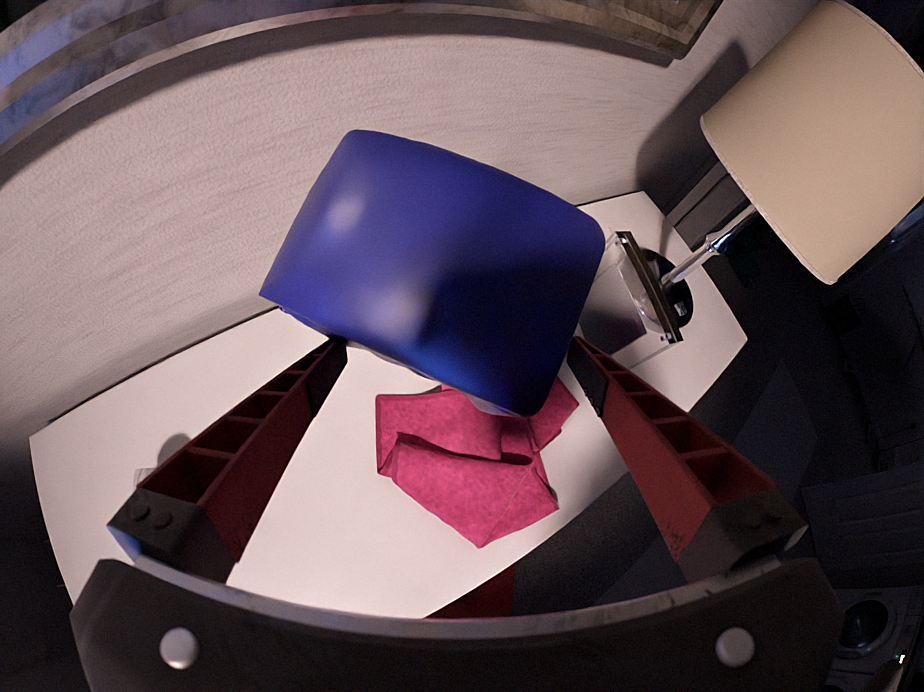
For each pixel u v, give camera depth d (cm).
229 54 12.2
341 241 11.0
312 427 29.0
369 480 28.4
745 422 141.5
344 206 11.2
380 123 22.7
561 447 33.4
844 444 162.5
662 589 100.7
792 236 19.1
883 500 80.3
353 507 27.2
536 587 95.4
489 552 28.0
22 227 9.7
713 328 45.8
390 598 24.6
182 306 26.6
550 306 11.9
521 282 11.4
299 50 14.4
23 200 8.7
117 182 13.6
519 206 11.5
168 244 20.3
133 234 17.3
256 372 29.6
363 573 25.0
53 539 16.0
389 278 10.8
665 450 6.9
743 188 20.7
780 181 17.9
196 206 19.5
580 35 21.7
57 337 17.5
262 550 23.7
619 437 9.4
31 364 16.4
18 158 6.9
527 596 93.7
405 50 17.9
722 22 23.0
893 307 153.8
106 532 19.1
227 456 6.5
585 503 31.5
